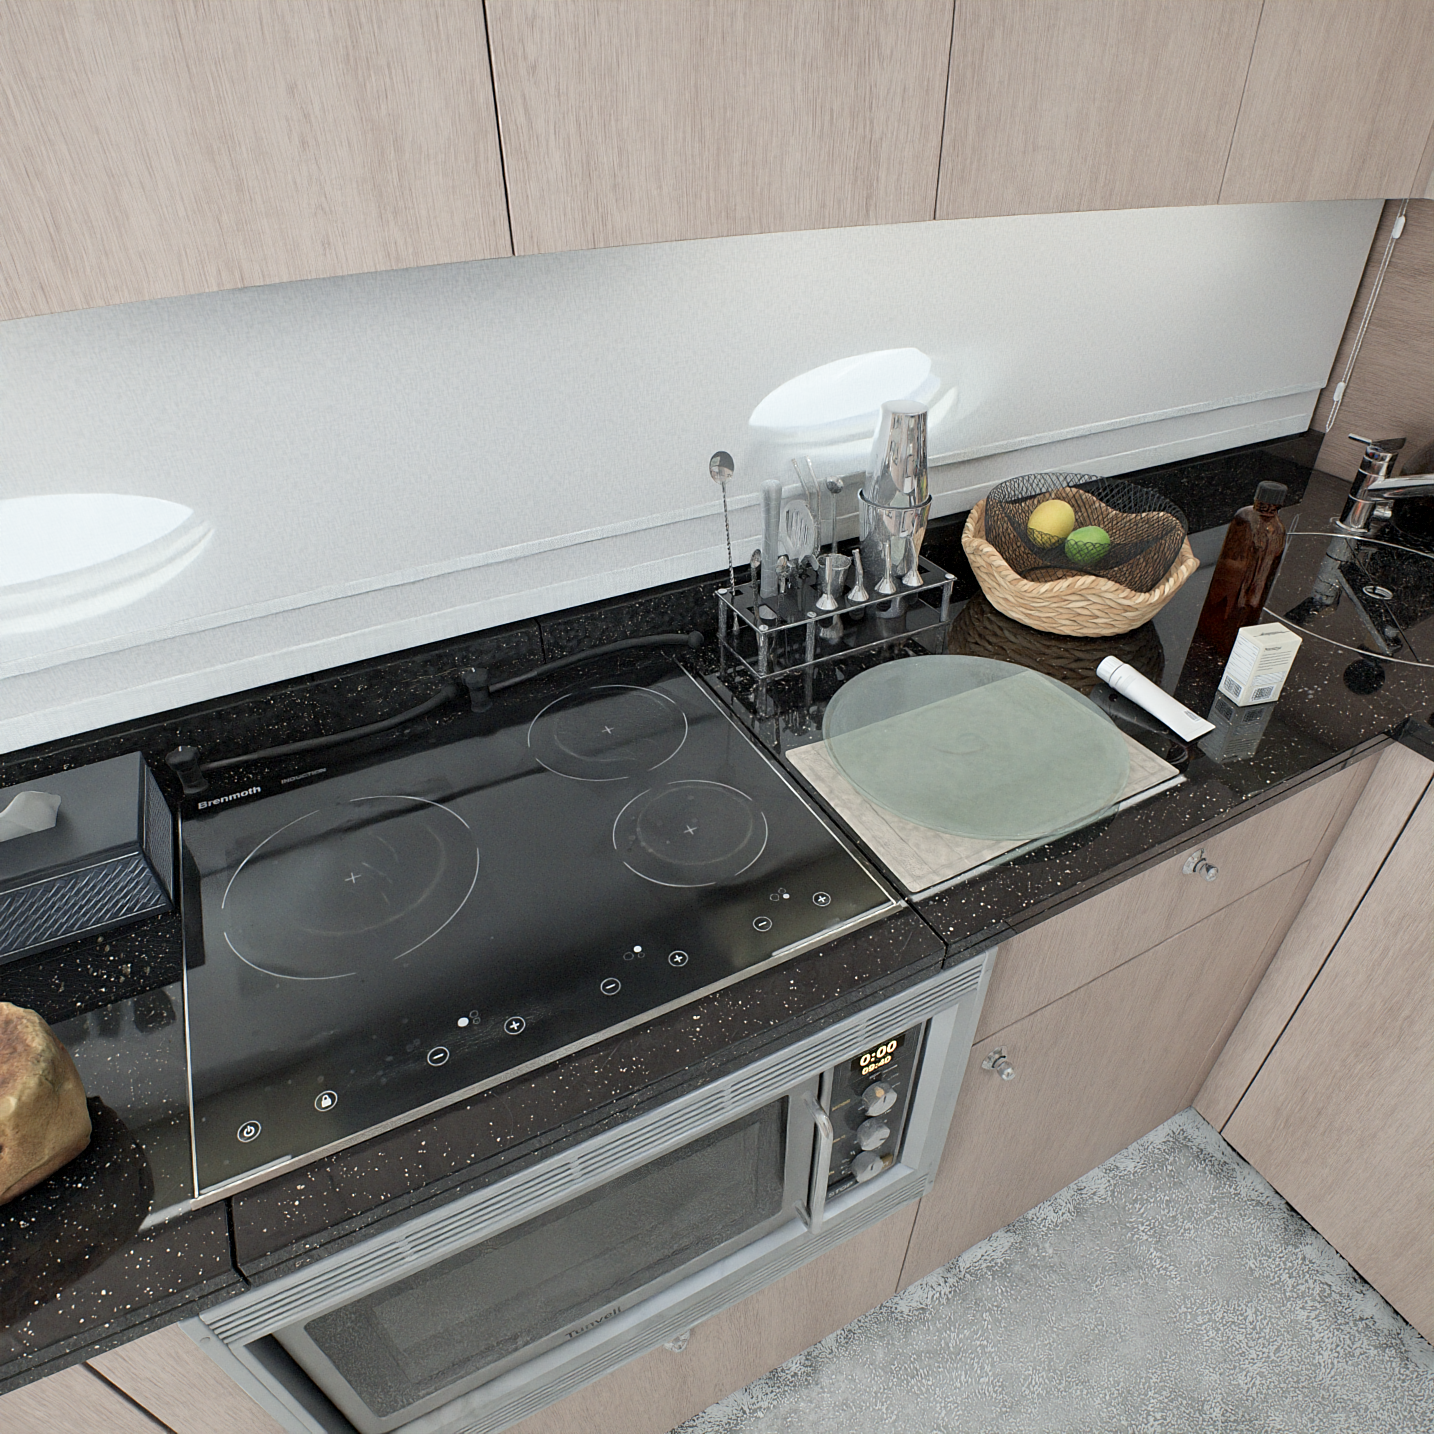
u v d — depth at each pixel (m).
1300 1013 1.266
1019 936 0.839
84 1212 0.570
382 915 0.779
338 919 0.775
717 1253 0.905
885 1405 1.207
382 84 0.565
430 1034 0.680
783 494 1.129
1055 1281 1.334
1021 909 0.782
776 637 1.089
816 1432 1.185
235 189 0.559
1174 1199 1.432
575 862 0.830
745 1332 1.074
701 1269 0.910
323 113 0.559
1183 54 0.830
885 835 0.854
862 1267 1.145
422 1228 0.618
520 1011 0.697
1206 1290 1.316
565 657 1.081
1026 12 0.737
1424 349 1.424
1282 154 0.955
